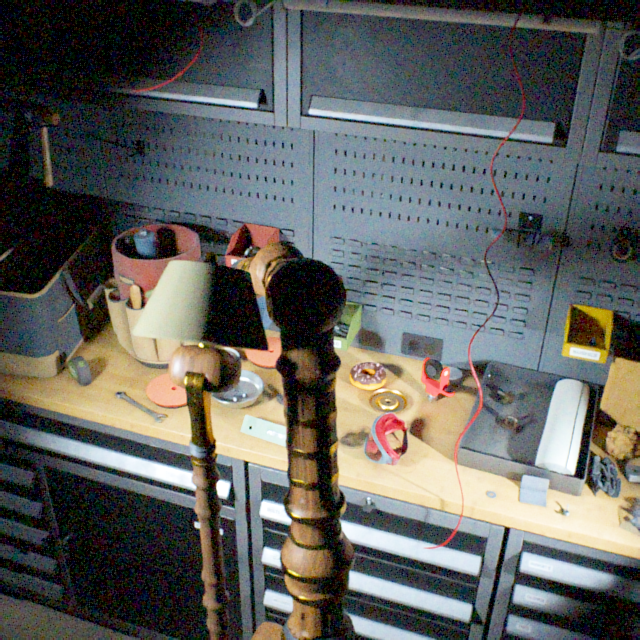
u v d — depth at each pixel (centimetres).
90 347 223.9
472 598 188.3
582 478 179.6
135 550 224.7
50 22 184.9
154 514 213.3
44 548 240.7
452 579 187.7
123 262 197.9
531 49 152.6
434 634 199.6
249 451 186.6
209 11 170.5
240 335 108.6
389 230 204.0
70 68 189.3
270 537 201.8
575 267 192.1
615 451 184.7
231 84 177.4
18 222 245.9
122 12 177.4
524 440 191.2
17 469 223.5
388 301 214.2
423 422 197.2
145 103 187.1
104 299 237.4
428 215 198.2
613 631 178.7
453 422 197.4
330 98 170.4
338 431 193.4
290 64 170.3
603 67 149.7
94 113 216.2
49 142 226.3
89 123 218.4
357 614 205.8
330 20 162.7
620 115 153.2
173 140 212.1
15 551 245.2
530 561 174.1
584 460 185.2
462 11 124.4
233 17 169.4
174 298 108.4
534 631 184.3
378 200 200.8
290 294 114.9
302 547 132.9
